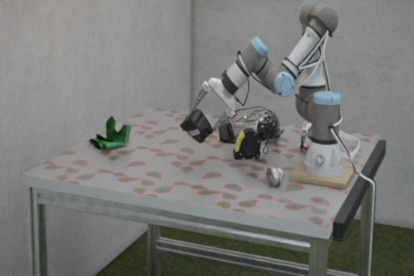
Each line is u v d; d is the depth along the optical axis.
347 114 4.131
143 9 3.760
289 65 2.284
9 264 2.844
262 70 2.368
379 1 3.959
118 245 3.707
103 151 2.588
